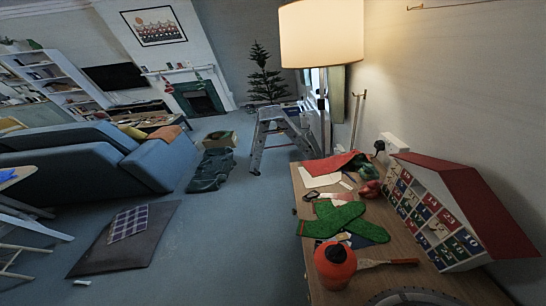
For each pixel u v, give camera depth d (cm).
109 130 143.3
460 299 37.8
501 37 30.9
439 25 41.5
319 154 212.0
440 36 41.9
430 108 49.0
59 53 324.0
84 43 320.1
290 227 132.4
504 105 32.5
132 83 365.1
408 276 42.3
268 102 427.8
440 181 37.5
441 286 40.1
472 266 37.9
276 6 302.0
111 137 143.1
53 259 131.2
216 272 111.0
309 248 50.6
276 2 298.3
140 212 151.2
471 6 34.4
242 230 134.7
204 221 145.9
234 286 103.4
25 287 116.0
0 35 303.7
